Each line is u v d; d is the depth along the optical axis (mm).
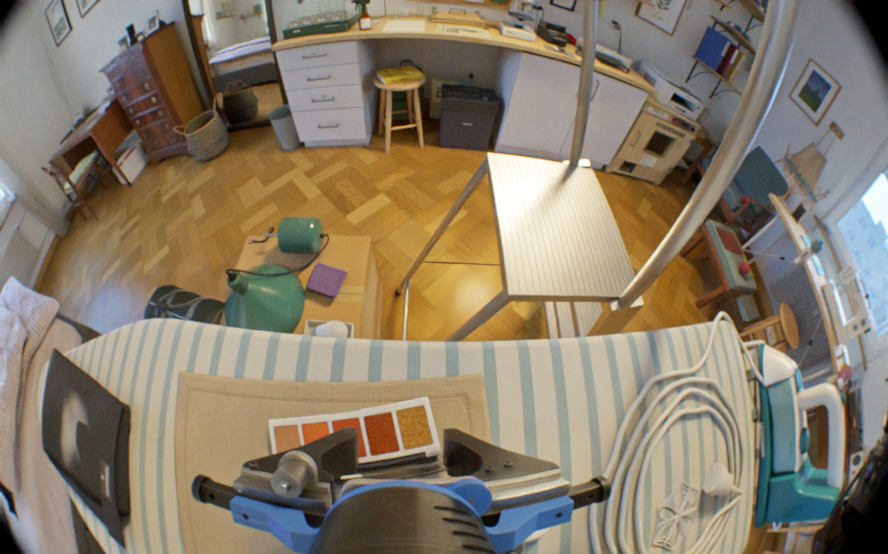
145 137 1381
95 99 1071
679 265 1417
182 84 1289
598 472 168
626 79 1096
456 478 79
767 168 1096
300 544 57
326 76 1226
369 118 1631
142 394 161
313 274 762
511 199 463
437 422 187
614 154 1601
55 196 1044
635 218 1575
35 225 790
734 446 157
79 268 1083
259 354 201
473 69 1684
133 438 136
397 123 1856
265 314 646
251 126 1814
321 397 189
